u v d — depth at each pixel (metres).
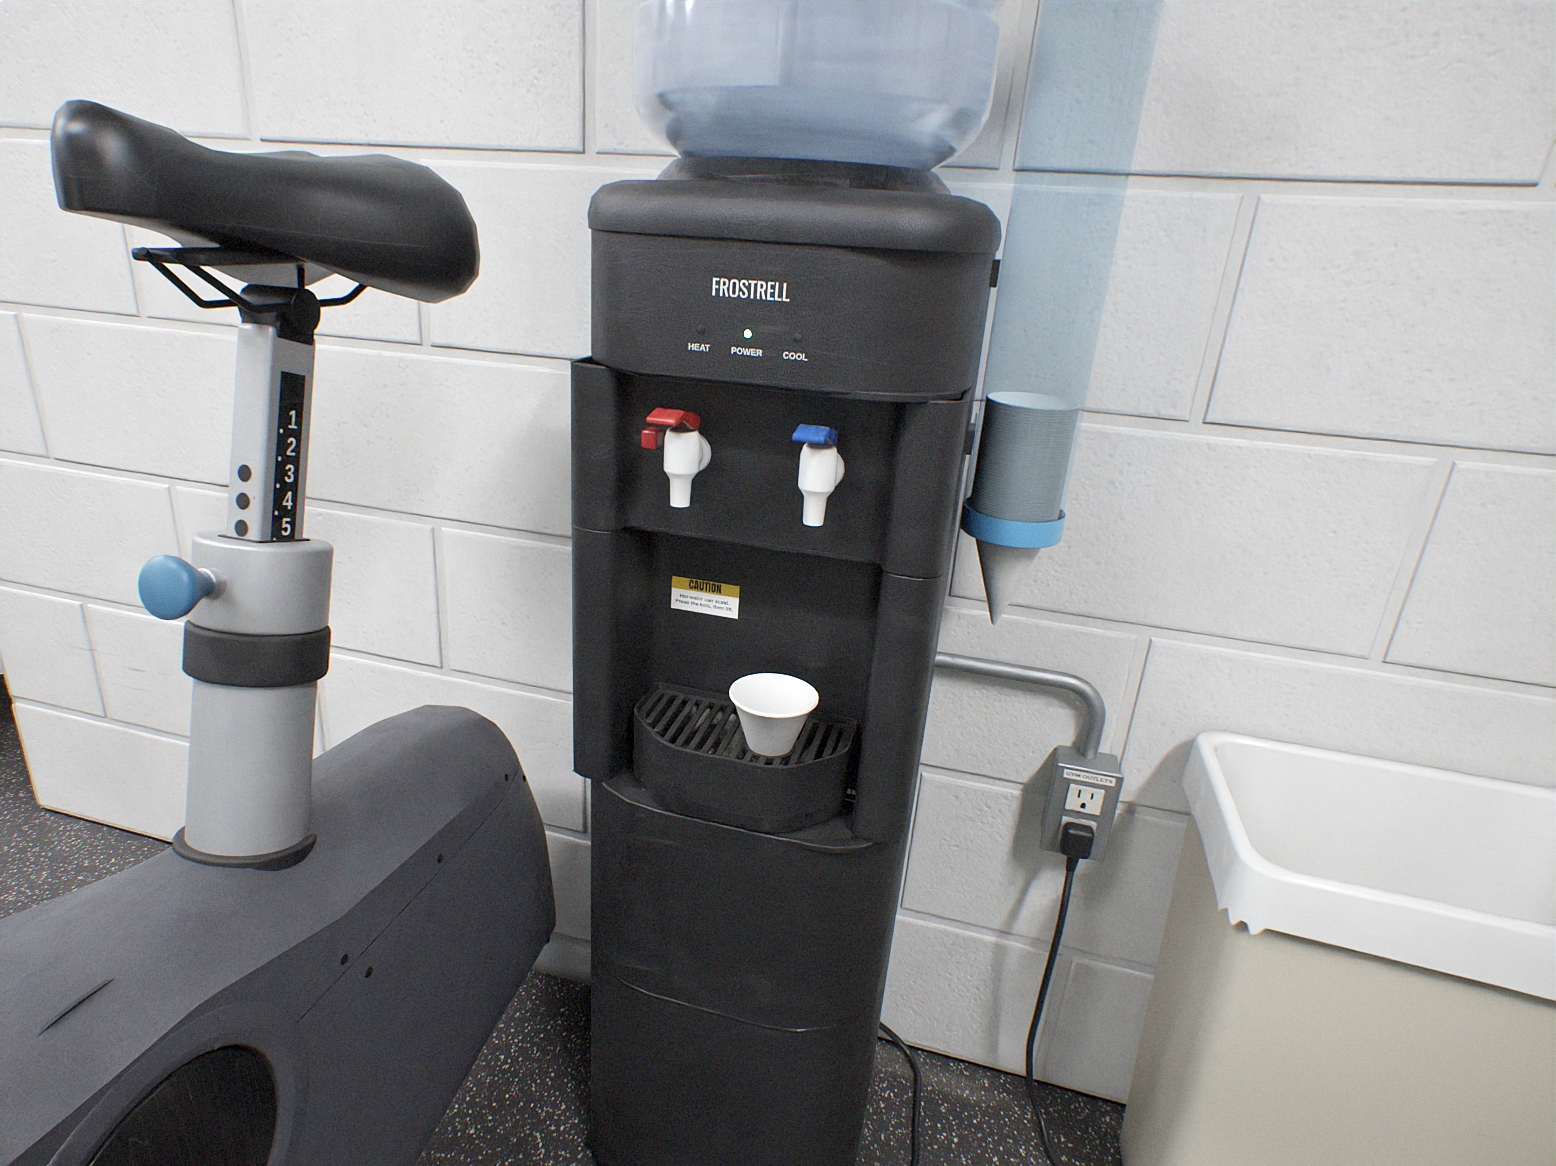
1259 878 0.727
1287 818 0.926
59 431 1.260
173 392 1.181
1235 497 0.865
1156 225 0.810
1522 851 0.874
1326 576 0.866
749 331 0.626
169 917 0.630
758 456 0.706
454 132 0.962
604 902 0.863
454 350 1.051
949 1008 1.157
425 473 1.113
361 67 0.967
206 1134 0.602
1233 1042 0.796
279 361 0.671
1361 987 0.742
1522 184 0.733
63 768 1.505
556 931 1.306
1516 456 0.795
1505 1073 0.734
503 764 0.976
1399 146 0.744
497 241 0.988
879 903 0.815
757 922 0.797
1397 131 0.741
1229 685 0.924
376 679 1.247
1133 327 0.842
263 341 0.661
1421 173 0.746
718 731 0.794
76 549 1.327
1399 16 0.718
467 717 0.997
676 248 0.623
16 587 1.397
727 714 0.822
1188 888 0.911
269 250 0.650
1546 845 0.866
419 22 0.934
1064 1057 1.132
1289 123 0.759
